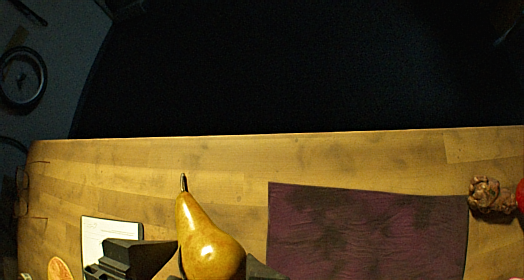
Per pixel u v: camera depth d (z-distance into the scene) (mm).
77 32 1553
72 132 1592
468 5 1288
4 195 573
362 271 197
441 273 175
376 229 217
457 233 189
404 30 1314
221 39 1582
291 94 1307
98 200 303
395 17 1366
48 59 1281
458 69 1136
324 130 1195
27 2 938
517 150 196
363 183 240
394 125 1121
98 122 1592
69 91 1548
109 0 1855
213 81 1455
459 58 1158
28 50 1007
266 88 1354
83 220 292
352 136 261
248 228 248
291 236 235
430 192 217
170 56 1641
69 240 289
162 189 287
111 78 1744
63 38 1404
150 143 316
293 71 1359
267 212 251
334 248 219
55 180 344
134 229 269
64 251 283
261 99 1335
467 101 1057
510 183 186
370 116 1167
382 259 203
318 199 243
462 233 187
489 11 1106
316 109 1245
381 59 1271
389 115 1146
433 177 222
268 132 1255
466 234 185
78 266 268
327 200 240
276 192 254
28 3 951
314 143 268
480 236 179
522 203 148
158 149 309
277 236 237
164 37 1752
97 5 1734
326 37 1405
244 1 1699
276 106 1300
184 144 303
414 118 1108
